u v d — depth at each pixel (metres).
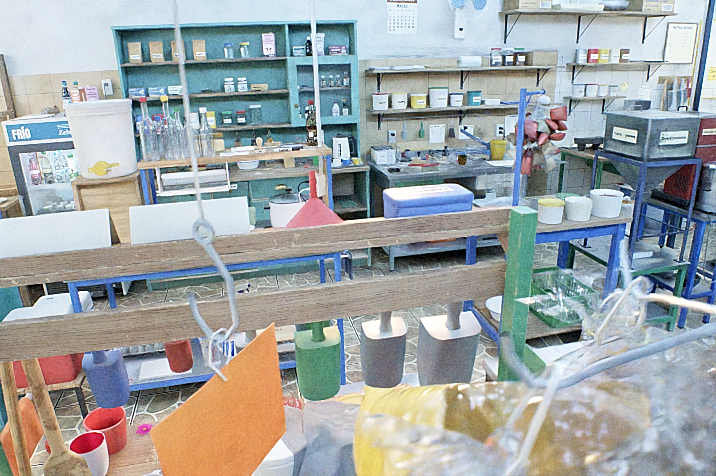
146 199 2.372
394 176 4.042
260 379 0.357
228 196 3.975
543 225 2.757
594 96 4.832
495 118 4.863
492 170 4.227
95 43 3.872
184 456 0.283
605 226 2.867
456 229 0.931
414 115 4.667
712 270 3.651
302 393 1.045
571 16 4.702
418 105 4.432
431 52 4.512
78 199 2.388
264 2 4.063
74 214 0.828
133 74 3.982
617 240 2.904
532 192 5.228
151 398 2.758
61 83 3.906
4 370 0.897
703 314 3.444
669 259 3.134
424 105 4.454
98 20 3.825
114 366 0.906
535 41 4.702
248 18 4.075
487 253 4.672
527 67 4.504
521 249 0.930
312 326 0.980
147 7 3.877
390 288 0.938
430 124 4.731
